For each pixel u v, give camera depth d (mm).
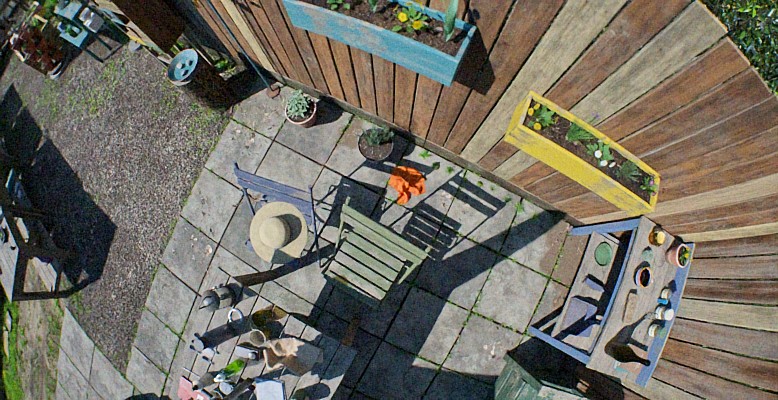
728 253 923
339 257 1626
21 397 1526
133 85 2363
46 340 1811
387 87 1613
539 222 2107
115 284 1996
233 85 2329
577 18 647
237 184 2164
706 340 842
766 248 677
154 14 1491
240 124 2256
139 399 1785
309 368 1228
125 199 2145
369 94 1808
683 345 972
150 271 2028
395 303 2008
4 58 2744
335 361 1263
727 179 705
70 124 2308
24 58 2044
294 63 1852
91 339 1876
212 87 1995
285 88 2308
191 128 2250
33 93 2444
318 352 1245
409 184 2113
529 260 2055
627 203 1023
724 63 424
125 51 2462
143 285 2000
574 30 690
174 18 1675
